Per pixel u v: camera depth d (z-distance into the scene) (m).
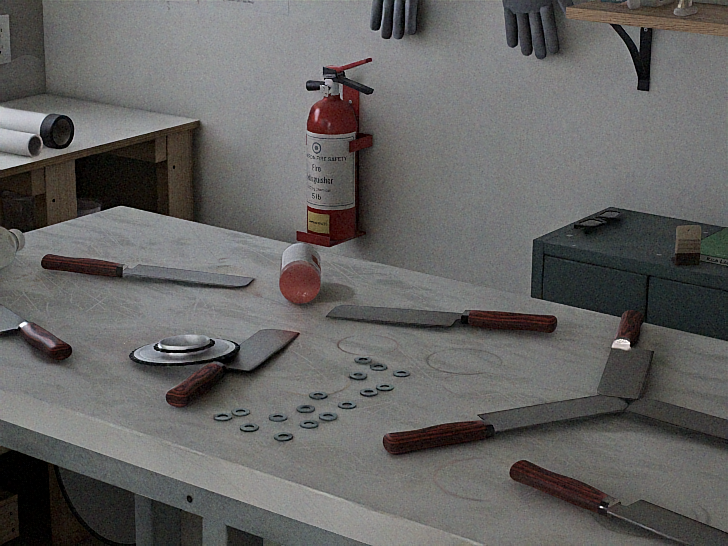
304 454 1.795
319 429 1.859
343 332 2.160
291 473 1.748
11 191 3.738
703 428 1.842
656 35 3.340
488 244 3.682
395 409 1.916
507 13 3.469
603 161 3.473
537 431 1.859
